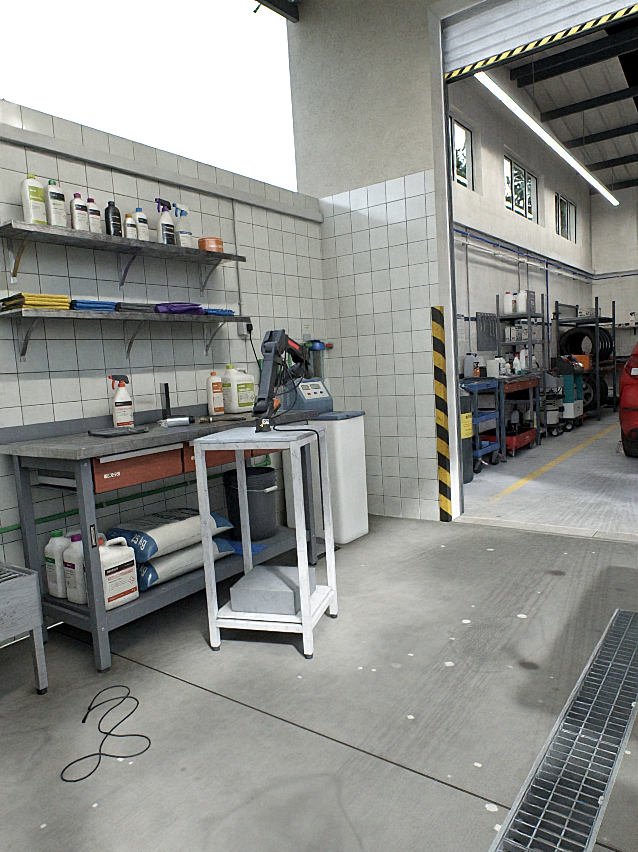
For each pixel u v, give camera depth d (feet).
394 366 14.052
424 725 6.171
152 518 9.505
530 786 5.225
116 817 5.149
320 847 4.693
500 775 5.370
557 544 11.667
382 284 13.971
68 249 9.426
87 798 5.405
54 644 8.616
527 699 6.520
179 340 11.251
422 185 13.097
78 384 9.589
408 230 13.420
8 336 8.686
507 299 24.598
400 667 7.367
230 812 5.124
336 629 8.533
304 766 5.654
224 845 4.772
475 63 12.876
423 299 13.406
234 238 12.399
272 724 6.353
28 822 5.154
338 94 14.054
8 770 5.866
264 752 5.897
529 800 5.140
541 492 16.053
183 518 9.442
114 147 10.076
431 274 13.222
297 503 7.502
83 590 8.179
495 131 24.495
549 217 30.894
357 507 12.871
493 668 7.207
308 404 12.775
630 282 37.611
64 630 9.079
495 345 24.584
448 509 13.679
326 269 14.843
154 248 9.683
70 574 8.221
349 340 14.695
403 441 14.143
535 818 4.879
